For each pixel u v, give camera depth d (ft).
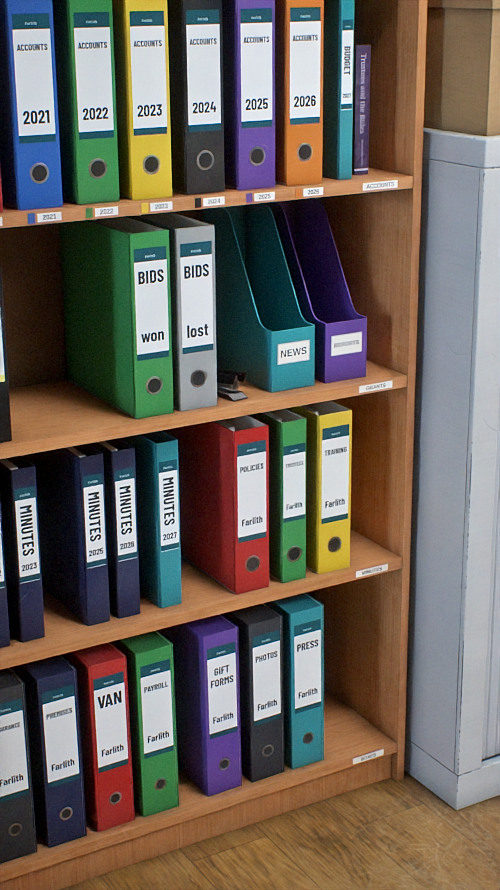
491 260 8.326
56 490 8.399
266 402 8.405
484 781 9.505
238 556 8.671
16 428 7.912
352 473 9.622
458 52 8.284
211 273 8.041
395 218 8.718
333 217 9.305
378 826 9.283
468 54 8.213
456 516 8.897
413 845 9.083
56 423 7.994
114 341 8.116
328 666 10.336
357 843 9.106
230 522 8.632
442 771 9.510
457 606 9.048
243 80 7.815
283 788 9.294
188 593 8.768
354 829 9.253
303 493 8.790
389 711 9.720
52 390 8.619
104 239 8.000
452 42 8.314
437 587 9.203
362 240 9.062
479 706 9.289
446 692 9.314
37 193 7.395
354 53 8.328
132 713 8.723
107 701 8.493
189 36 7.585
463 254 8.406
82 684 8.494
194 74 7.659
